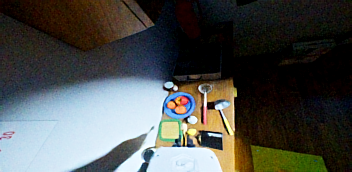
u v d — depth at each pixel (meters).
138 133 0.484
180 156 0.147
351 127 0.821
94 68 0.324
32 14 0.179
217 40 0.674
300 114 0.973
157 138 0.582
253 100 1.182
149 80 0.548
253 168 0.944
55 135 0.252
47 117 0.241
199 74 0.538
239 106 1.214
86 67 0.306
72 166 0.280
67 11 0.165
